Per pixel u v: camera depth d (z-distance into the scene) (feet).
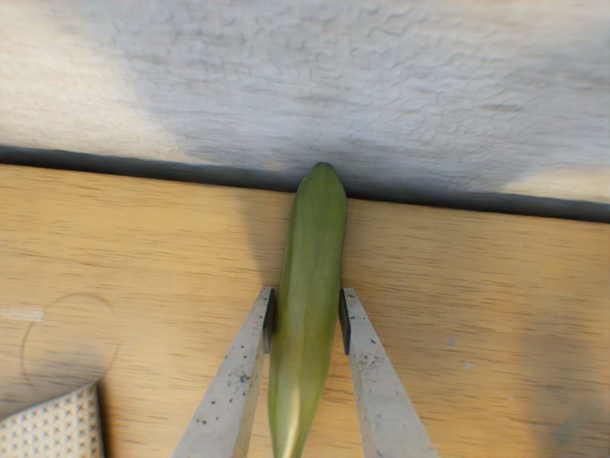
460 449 0.499
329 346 0.472
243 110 0.474
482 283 0.577
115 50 0.378
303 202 0.495
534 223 0.610
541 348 0.542
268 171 0.703
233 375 0.339
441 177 0.633
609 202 0.663
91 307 0.570
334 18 0.302
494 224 0.610
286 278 0.478
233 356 0.366
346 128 0.492
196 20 0.322
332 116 0.464
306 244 0.475
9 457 0.466
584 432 0.504
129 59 0.391
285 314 0.463
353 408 0.517
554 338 0.547
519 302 0.566
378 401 0.307
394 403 0.305
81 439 0.471
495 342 0.546
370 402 0.306
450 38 0.310
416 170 0.614
